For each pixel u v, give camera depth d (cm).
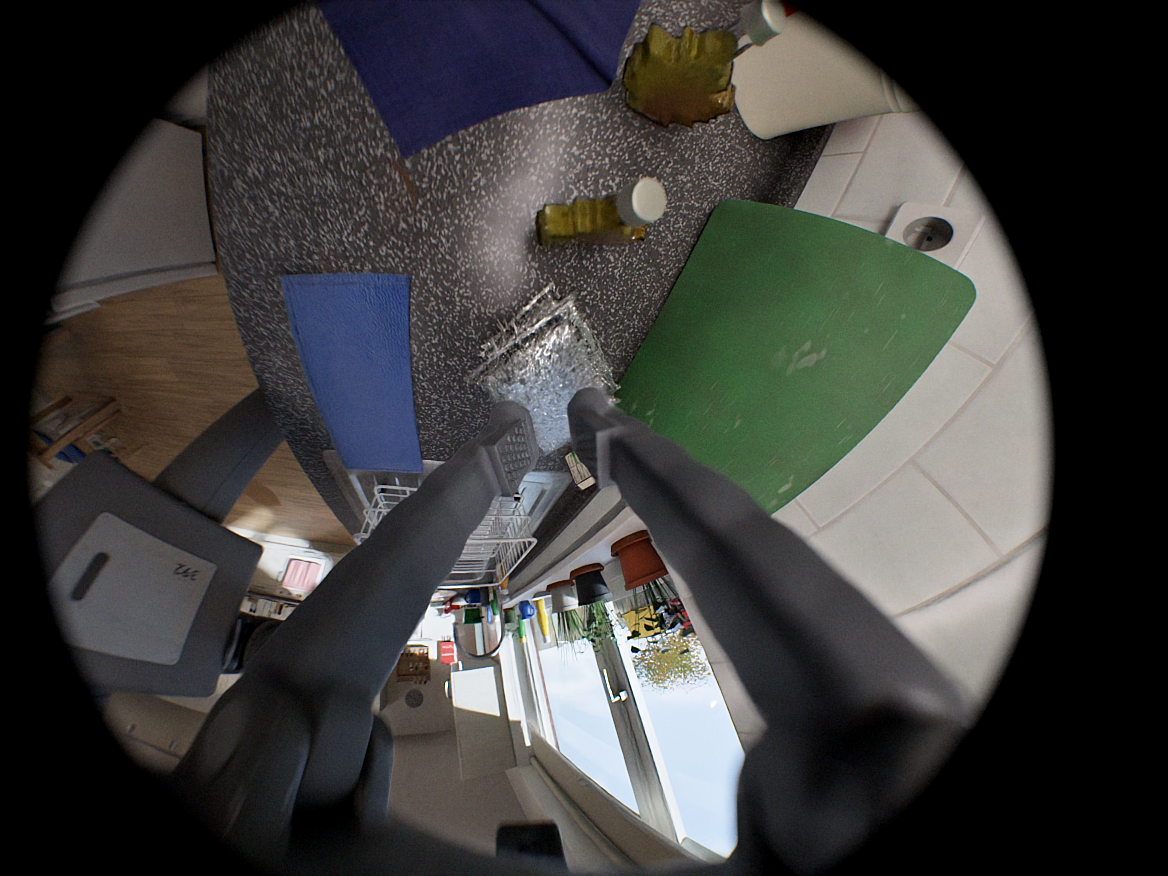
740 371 16.1
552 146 8.9
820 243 6.6
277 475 118.2
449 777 67.6
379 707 121.0
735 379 16.7
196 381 47.8
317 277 11.4
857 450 8.5
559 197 12.4
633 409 27.9
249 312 10.2
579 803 28.2
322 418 21.6
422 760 83.5
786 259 9.5
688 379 20.9
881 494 6.4
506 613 120.6
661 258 17.3
